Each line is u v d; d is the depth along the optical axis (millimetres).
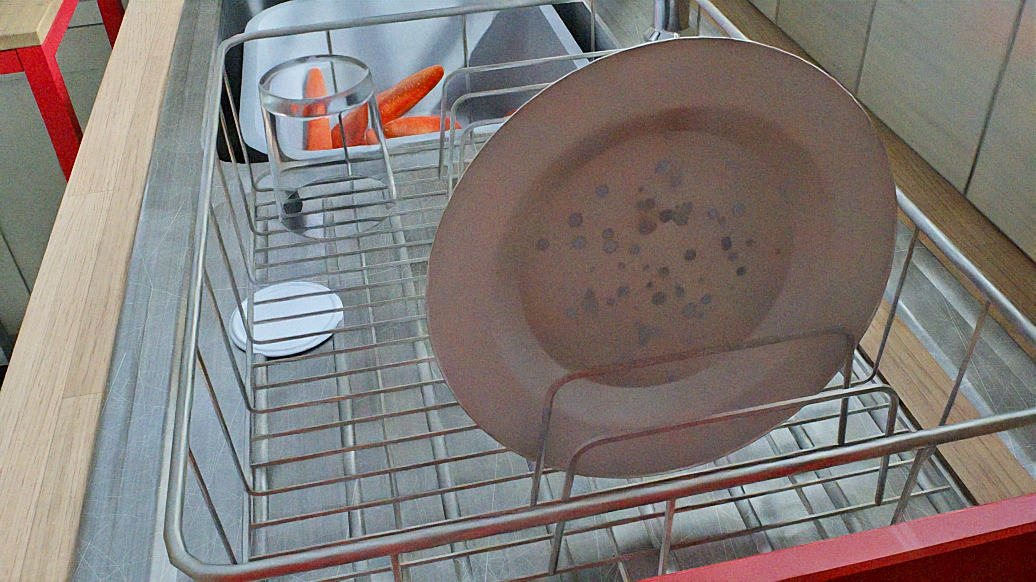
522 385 385
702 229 378
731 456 457
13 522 433
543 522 284
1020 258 567
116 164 697
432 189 660
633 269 381
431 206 642
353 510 435
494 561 414
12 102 1464
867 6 697
